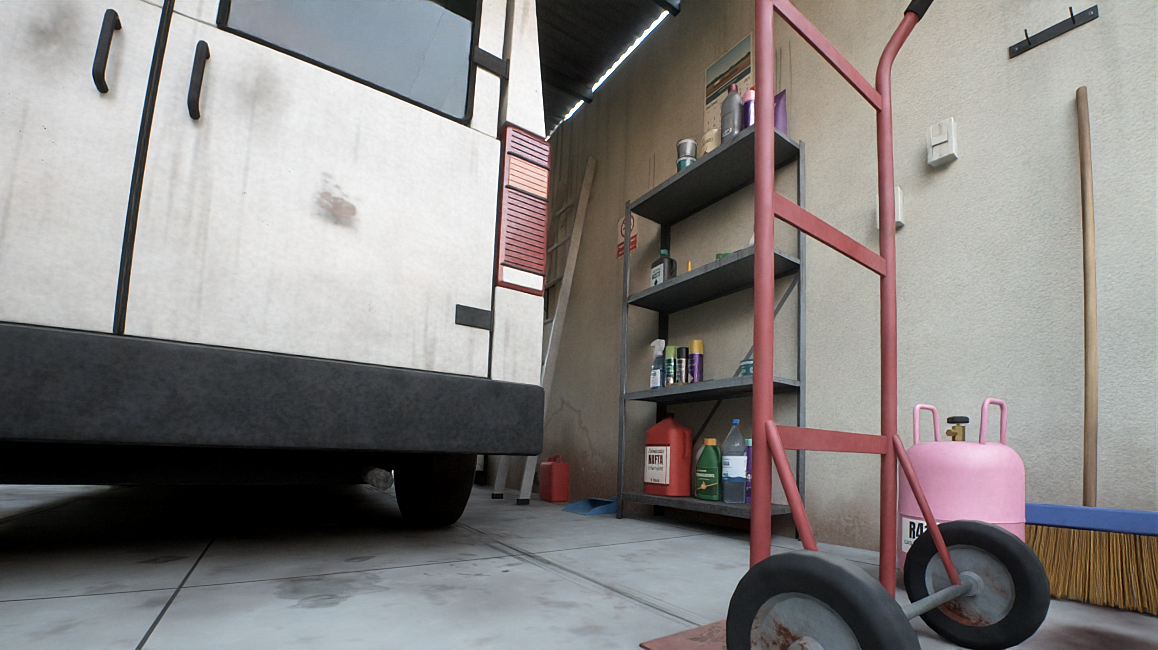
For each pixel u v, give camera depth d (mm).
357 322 1020
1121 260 1065
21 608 698
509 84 1248
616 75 2861
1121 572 900
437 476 1516
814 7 1762
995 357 1267
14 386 667
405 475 1960
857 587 399
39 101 702
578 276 3086
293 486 3312
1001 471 914
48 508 1750
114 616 705
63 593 789
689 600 944
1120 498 1051
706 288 2025
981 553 707
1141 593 864
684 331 2259
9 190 684
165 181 816
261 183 911
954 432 1015
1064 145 1155
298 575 1016
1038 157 1199
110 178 767
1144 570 862
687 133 2313
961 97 1350
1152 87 1018
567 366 3137
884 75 800
